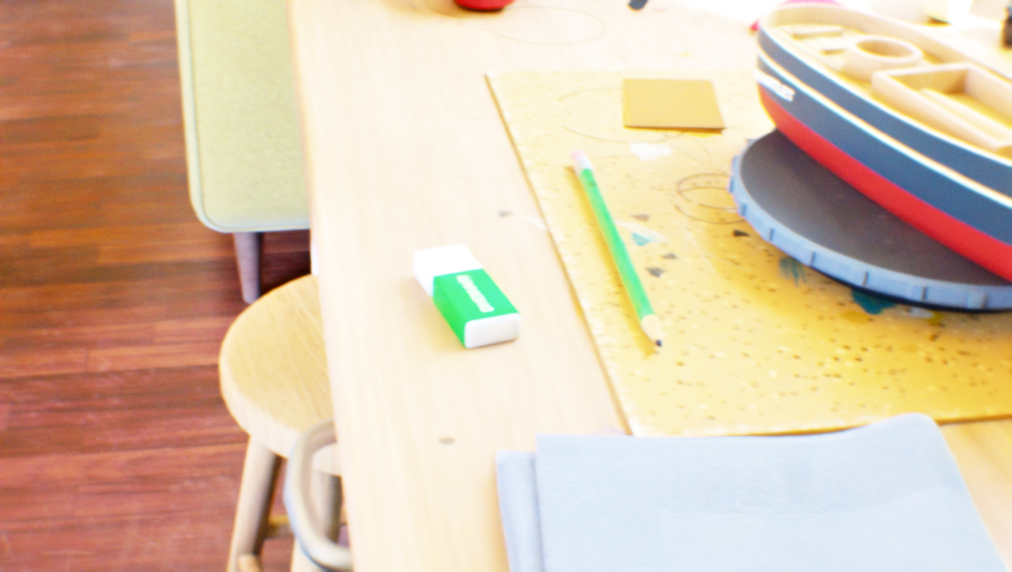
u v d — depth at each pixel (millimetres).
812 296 535
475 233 577
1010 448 452
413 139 664
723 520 400
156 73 2816
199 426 1706
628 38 816
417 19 832
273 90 1760
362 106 700
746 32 839
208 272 2061
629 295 522
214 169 1809
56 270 2048
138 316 1937
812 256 520
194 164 1819
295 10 840
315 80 731
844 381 480
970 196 497
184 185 2332
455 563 391
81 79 2774
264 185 1833
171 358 1843
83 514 1539
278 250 2133
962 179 496
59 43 2973
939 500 396
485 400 466
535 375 481
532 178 622
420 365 484
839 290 540
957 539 380
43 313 1933
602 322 510
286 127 1792
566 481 410
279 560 1489
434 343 497
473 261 530
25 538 1495
